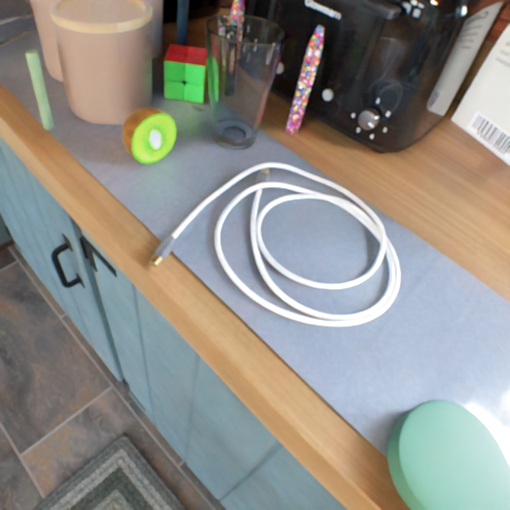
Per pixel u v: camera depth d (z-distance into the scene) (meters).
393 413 0.260
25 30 0.541
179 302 0.291
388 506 0.222
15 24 0.558
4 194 0.837
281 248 0.342
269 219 0.364
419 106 0.415
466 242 0.391
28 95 0.437
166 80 0.454
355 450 0.242
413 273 0.348
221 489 0.735
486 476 0.225
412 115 0.424
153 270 0.307
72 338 1.181
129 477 0.956
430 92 0.404
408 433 0.236
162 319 0.422
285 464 0.372
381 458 0.241
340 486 0.242
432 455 0.229
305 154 0.447
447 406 0.252
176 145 0.416
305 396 0.260
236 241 0.339
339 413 0.255
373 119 0.424
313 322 0.293
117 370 0.945
